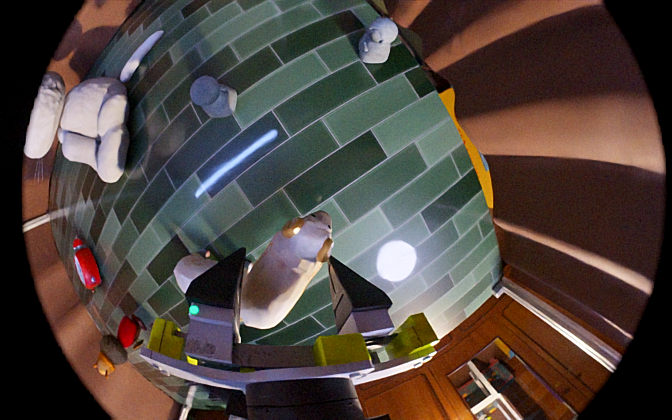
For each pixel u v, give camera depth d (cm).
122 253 18.2
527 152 16.0
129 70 13.0
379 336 9.6
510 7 6.7
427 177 23.4
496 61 13.3
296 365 6.8
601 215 7.5
